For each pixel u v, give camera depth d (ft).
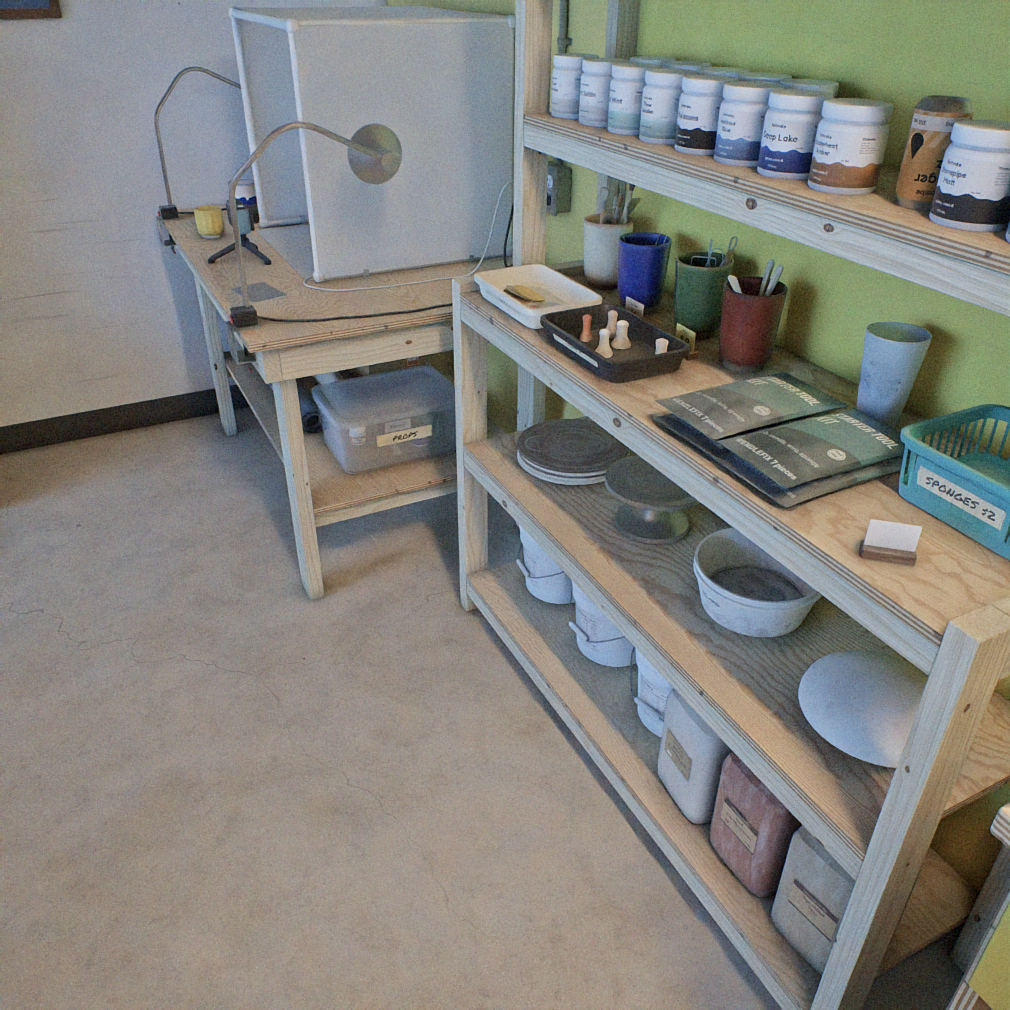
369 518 8.721
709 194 4.211
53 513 8.744
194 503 8.929
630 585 5.132
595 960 4.880
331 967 4.831
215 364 9.721
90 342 9.646
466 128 7.142
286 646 7.085
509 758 6.111
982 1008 2.649
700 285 5.062
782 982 4.394
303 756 6.109
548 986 4.753
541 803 5.787
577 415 7.748
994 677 3.035
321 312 6.583
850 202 3.581
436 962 4.861
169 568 7.975
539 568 6.816
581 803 5.790
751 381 4.367
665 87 4.556
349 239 7.128
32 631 7.212
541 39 5.418
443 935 4.996
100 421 10.101
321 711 6.476
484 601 7.014
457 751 6.161
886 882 3.525
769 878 4.639
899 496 3.748
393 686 6.706
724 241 5.425
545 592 6.924
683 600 5.015
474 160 7.301
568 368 4.895
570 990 4.736
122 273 9.461
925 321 4.271
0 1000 4.661
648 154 4.547
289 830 5.589
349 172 6.873
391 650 7.056
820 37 4.428
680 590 5.095
